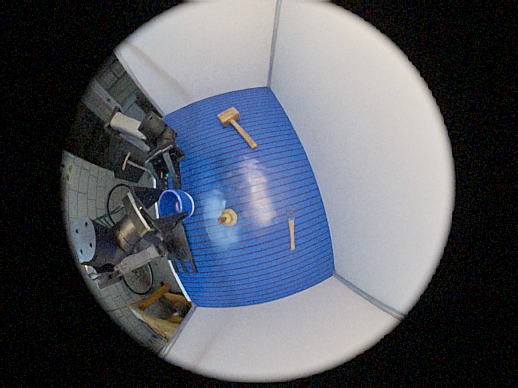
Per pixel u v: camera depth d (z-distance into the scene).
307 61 0.259
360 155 0.258
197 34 0.171
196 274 0.446
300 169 0.574
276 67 0.479
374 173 0.219
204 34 0.188
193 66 0.376
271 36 0.278
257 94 0.682
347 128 0.272
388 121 0.123
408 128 0.074
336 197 0.429
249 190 0.544
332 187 0.444
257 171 0.564
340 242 0.426
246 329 0.237
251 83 0.654
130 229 0.104
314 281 0.454
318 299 0.329
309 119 0.454
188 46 0.226
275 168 0.570
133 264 0.178
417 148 0.065
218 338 0.168
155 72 0.271
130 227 0.105
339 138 0.325
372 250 0.228
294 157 0.586
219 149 0.582
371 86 0.116
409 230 0.097
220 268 0.463
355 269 0.302
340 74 0.181
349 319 0.126
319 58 0.202
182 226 0.472
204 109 0.643
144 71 0.211
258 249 0.492
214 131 0.604
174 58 0.258
